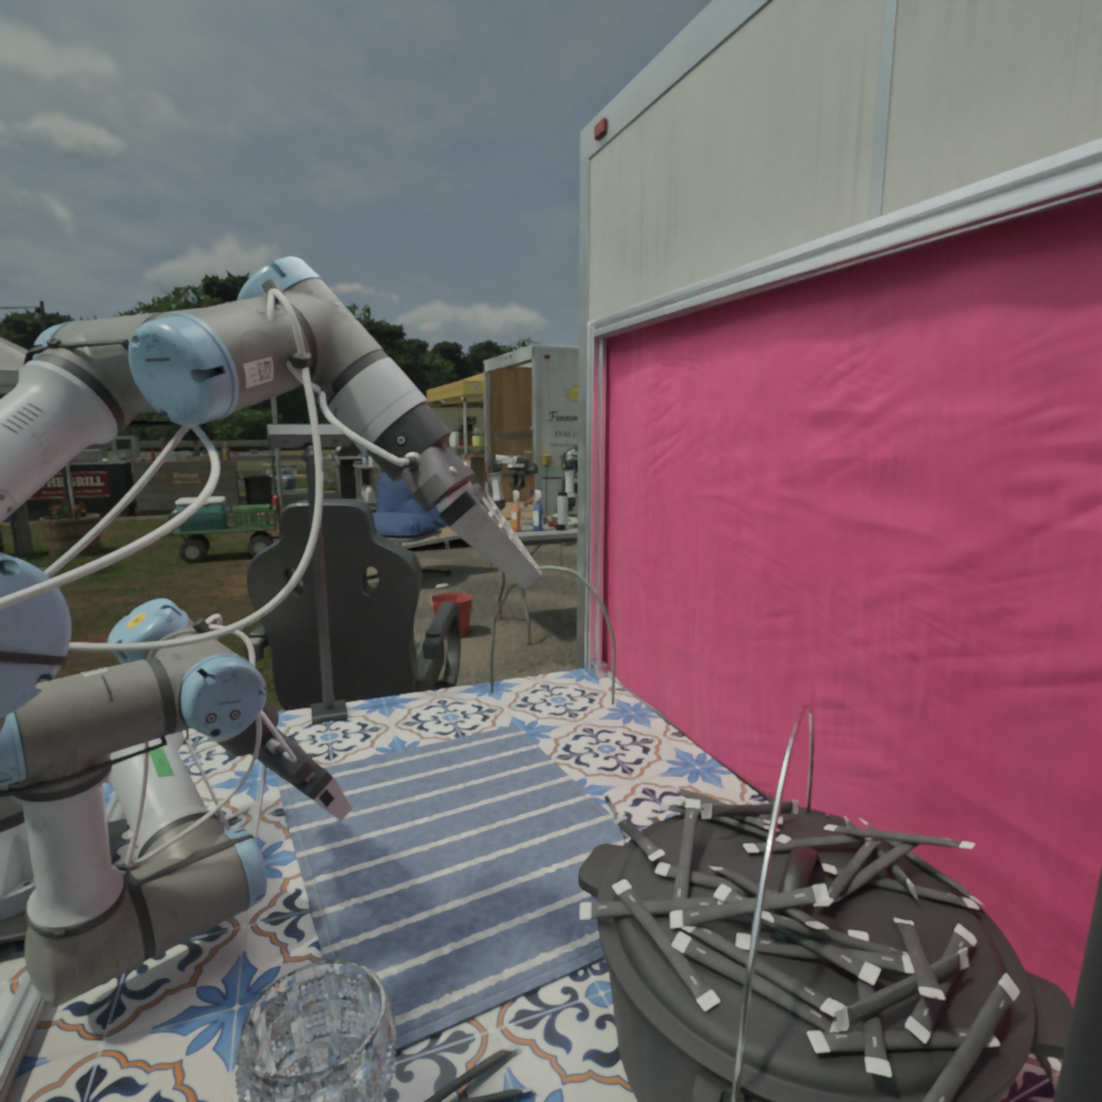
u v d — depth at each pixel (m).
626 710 1.142
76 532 7.105
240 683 0.504
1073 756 0.508
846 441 0.707
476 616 4.836
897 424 0.644
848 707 0.731
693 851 0.541
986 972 0.421
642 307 1.015
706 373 0.935
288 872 0.720
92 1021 0.533
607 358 1.221
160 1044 0.514
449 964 0.591
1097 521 0.485
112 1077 0.486
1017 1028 0.391
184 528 6.675
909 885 0.475
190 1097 0.472
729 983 0.412
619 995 0.448
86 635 4.383
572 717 1.114
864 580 0.698
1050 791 0.529
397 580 1.994
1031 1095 0.472
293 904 0.671
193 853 0.578
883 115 1.075
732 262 1.466
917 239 0.571
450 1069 0.496
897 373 0.640
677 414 1.014
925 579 0.623
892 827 0.680
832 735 0.758
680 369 0.997
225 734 0.502
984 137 0.928
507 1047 0.513
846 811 0.742
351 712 1.133
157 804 0.613
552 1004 0.554
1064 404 0.504
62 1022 0.532
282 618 2.026
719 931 0.451
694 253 1.595
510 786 0.890
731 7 1.395
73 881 0.478
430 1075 0.491
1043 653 0.532
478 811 0.831
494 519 0.500
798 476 0.777
